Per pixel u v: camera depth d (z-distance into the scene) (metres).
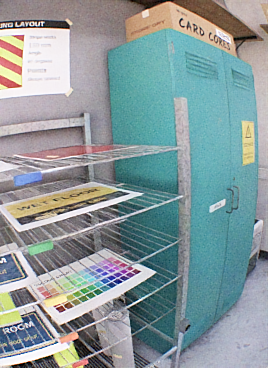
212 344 1.376
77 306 0.692
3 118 0.948
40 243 0.493
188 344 1.369
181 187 0.786
